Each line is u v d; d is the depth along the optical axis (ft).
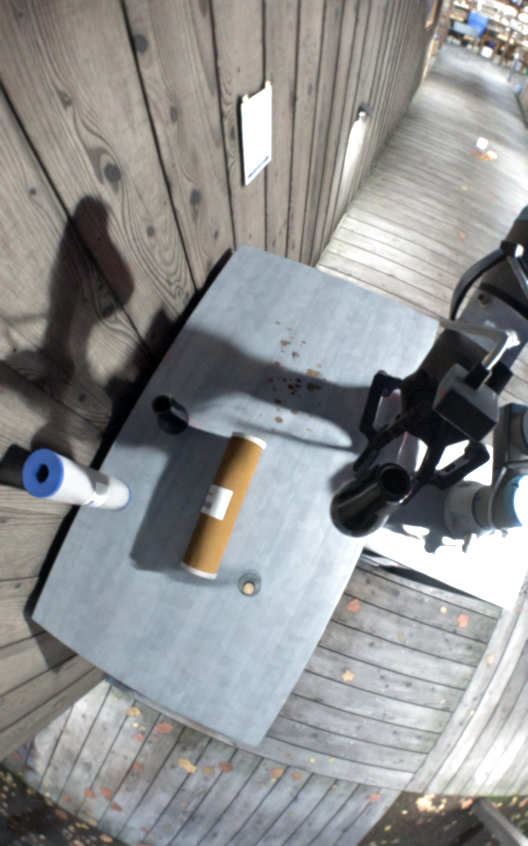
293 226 4.086
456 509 2.001
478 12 13.918
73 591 1.889
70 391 1.673
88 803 3.525
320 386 2.265
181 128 1.421
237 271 2.558
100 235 1.355
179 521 2.027
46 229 1.088
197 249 2.232
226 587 1.911
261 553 1.968
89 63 0.740
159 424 2.032
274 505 2.050
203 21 0.969
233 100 1.623
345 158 4.744
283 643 1.806
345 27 2.054
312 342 2.362
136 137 1.211
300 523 2.016
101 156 1.113
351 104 3.661
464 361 0.799
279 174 2.877
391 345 2.352
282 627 1.835
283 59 1.731
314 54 2.020
